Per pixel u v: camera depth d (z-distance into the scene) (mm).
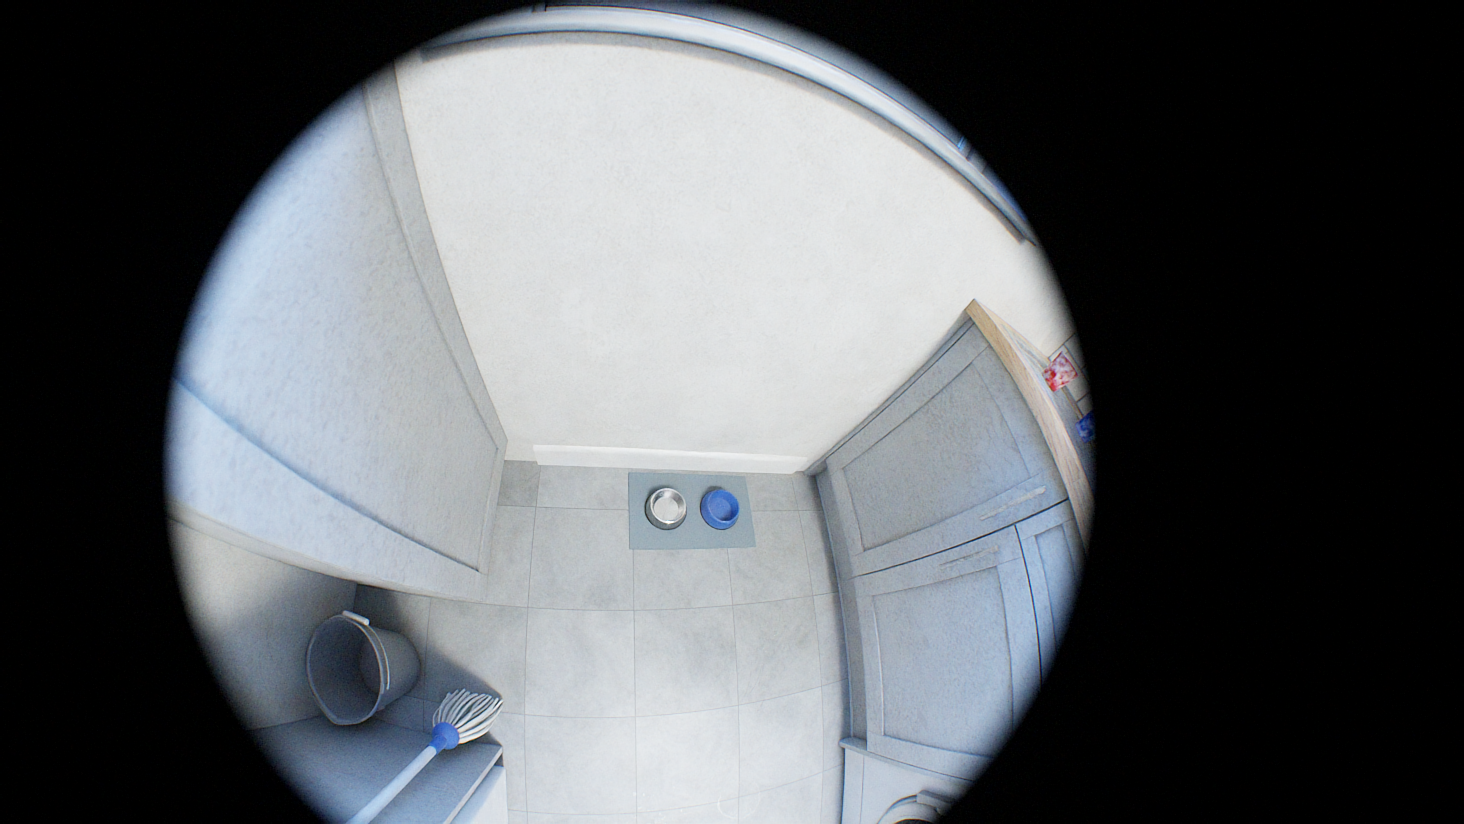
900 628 659
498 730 719
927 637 561
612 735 754
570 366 707
